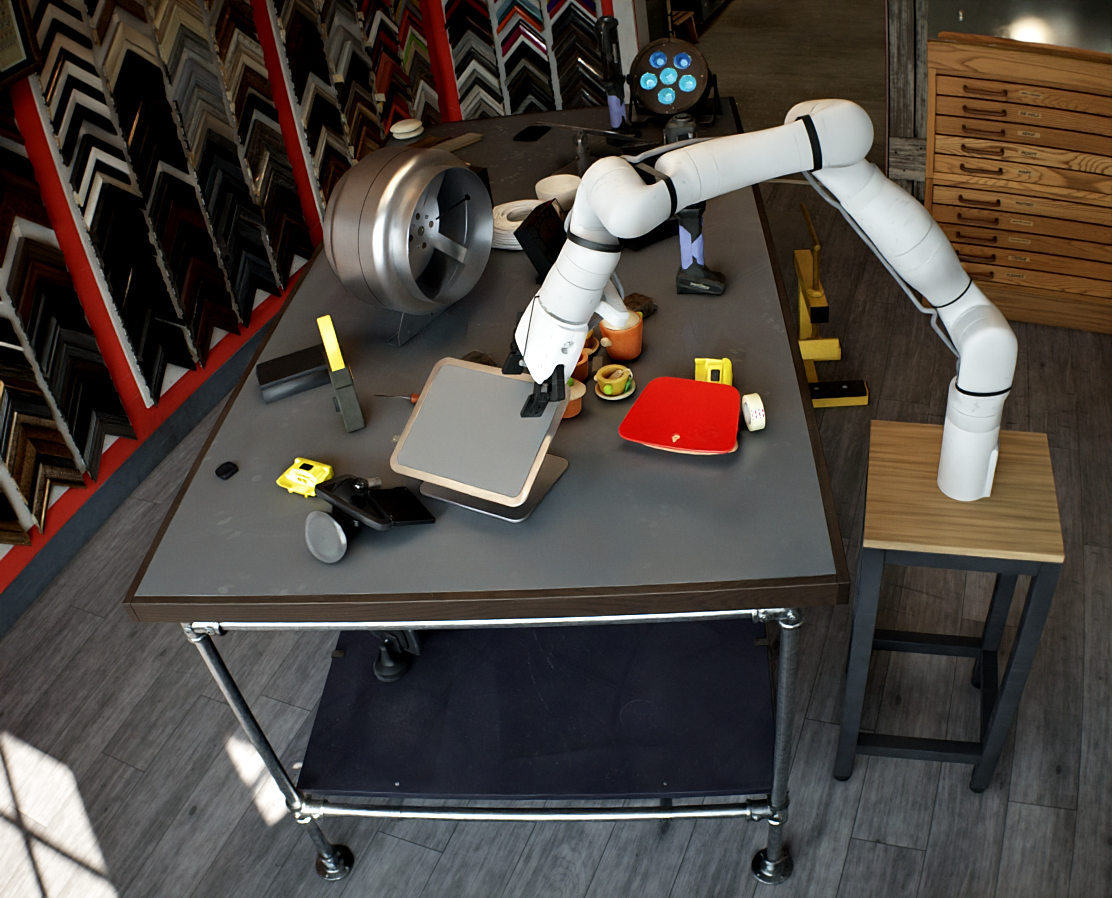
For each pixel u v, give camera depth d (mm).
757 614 1314
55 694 2369
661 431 1478
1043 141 2718
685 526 1348
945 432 1508
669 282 1890
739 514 1352
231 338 3421
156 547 1455
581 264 1184
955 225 3023
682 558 1300
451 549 1372
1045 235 2913
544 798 1718
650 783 1702
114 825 2024
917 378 2981
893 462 1638
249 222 3384
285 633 2468
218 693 2327
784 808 1623
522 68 4269
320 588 1341
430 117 4405
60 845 1980
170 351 3093
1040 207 2857
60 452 2685
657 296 1853
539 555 1340
